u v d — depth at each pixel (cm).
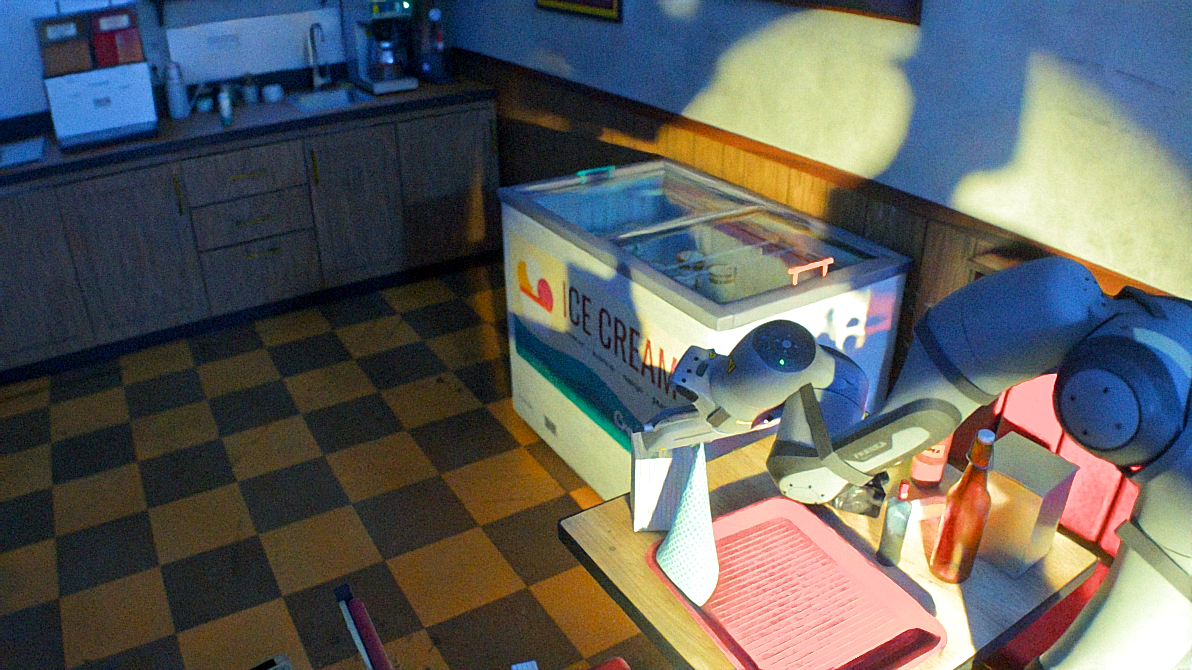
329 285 384.4
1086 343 66.0
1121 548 72.0
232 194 344.1
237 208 347.6
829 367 97.0
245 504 262.3
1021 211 184.5
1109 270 168.7
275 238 361.9
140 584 228.1
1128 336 64.4
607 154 331.1
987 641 116.2
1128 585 69.9
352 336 364.8
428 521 256.8
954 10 185.0
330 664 205.8
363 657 105.4
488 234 419.8
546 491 270.2
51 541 242.3
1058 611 157.8
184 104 358.8
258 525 253.3
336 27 402.3
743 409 102.9
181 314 351.6
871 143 217.9
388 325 373.8
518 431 300.4
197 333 365.5
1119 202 163.1
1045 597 123.3
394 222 389.6
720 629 120.3
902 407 83.3
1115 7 152.2
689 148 285.7
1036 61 171.0
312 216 369.1
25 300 313.4
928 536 137.3
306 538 248.6
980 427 195.0
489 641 214.2
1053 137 172.6
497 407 314.3
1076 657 72.6
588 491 270.1
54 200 305.3
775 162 251.2
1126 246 164.2
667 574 128.0
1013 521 125.0
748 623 121.2
